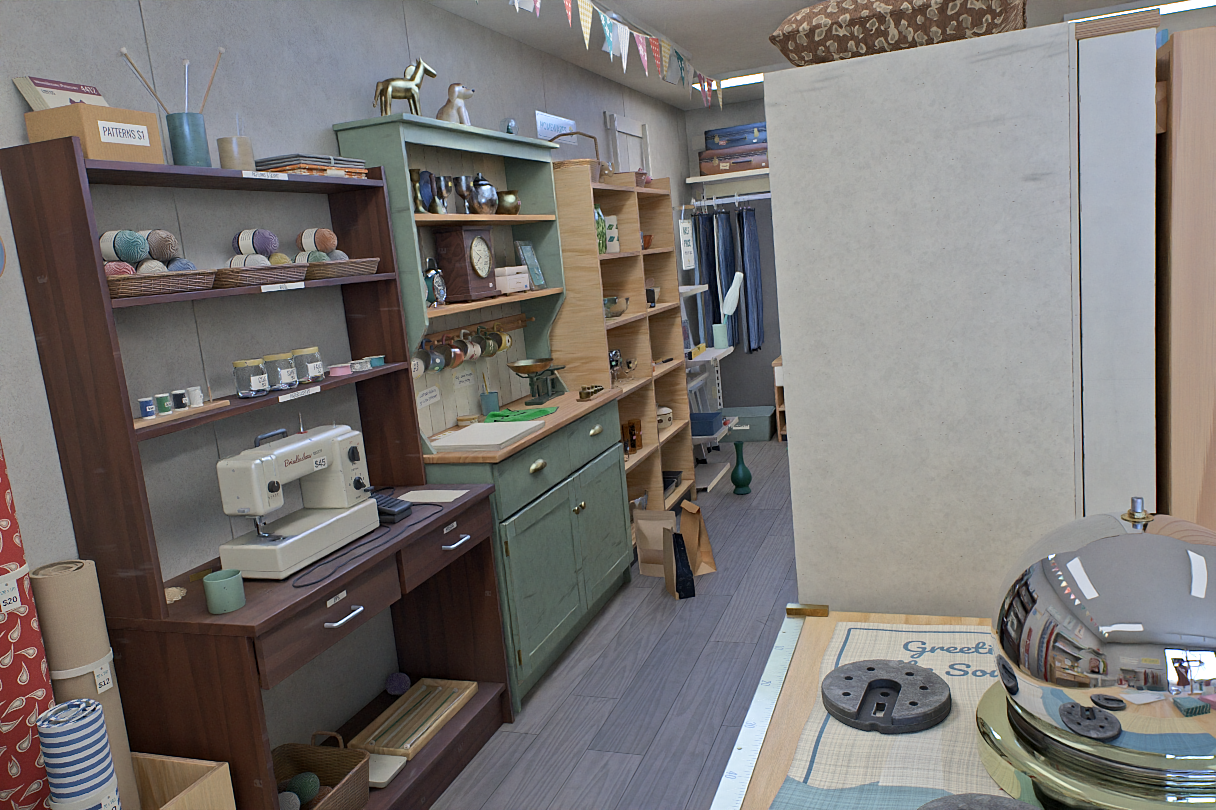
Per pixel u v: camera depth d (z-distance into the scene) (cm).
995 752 87.2
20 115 188.4
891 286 124.6
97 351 183.7
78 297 182.7
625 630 355.3
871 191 123.2
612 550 380.4
